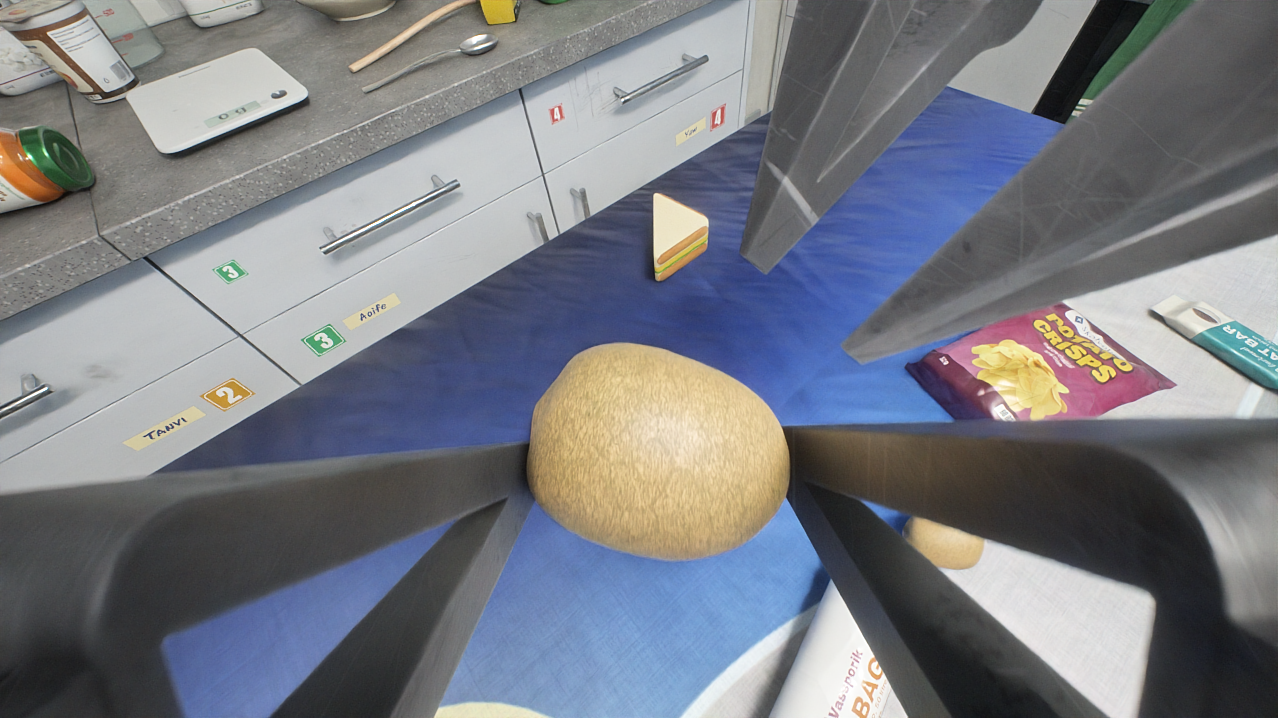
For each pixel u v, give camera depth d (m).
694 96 0.941
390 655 0.063
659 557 0.083
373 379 0.508
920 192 0.616
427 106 0.598
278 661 0.360
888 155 0.667
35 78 0.691
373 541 0.054
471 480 0.076
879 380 0.460
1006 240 0.057
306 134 0.557
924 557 0.070
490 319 0.545
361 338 0.775
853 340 0.072
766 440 0.079
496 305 0.557
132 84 0.657
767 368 0.478
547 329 0.530
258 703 0.345
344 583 0.389
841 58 0.071
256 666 0.359
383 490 0.056
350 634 0.066
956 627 0.060
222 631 0.375
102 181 0.530
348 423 0.478
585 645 0.350
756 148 0.702
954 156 0.654
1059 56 1.266
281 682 0.352
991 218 0.058
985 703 0.052
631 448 0.073
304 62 0.680
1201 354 0.450
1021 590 0.349
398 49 0.681
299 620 0.375
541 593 0.373
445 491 0.069
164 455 0.680
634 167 0.949
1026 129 0.678
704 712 0.322
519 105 0.718
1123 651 0.324
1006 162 0.638
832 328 0.500
